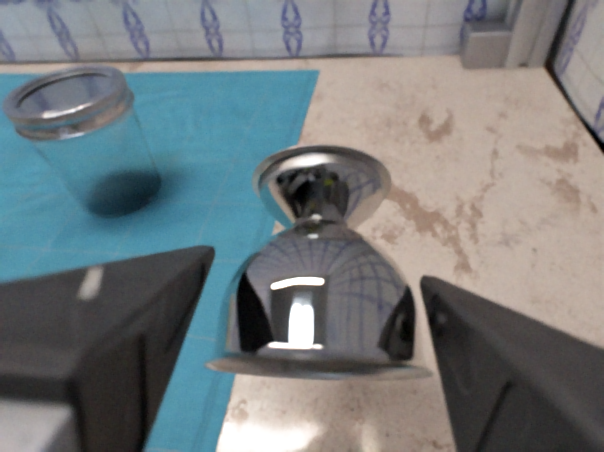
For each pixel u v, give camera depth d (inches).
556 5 14.10
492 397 2.34
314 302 3.07
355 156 4.13
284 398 7.15
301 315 3.04
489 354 2.43
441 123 13.40
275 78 17.06
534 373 2.03
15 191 12.50
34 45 20.33
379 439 6.54
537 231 9.55
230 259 9.67
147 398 2.39
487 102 14.15
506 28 15.36
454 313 3.01
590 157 11.42
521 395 2.12
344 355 2.86
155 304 2.30
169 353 2.73
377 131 13.38
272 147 13.14
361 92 15.53
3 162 13.83
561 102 13.73
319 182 4.05
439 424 6.63
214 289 9.04
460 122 13.35
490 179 11.08
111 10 18.54
